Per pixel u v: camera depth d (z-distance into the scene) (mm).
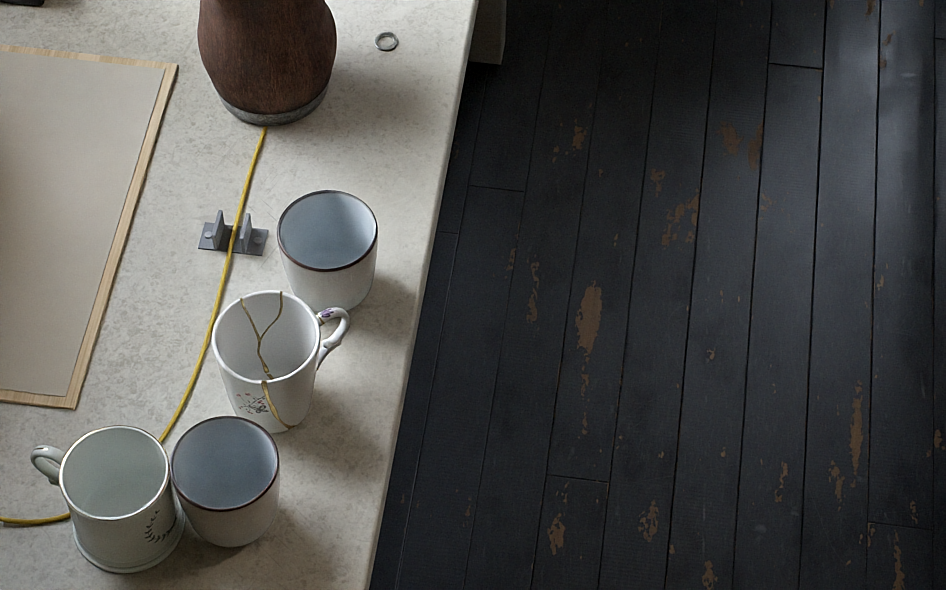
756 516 2466
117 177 1823
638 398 2566
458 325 2631
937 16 2962
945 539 2449
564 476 2498
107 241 1780
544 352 2606
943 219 2739
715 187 2770
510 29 2942
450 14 1952
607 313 2644
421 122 1871
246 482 1631
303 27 1767
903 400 2567
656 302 2655
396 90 1894
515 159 2797
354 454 1659
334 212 1730
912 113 2851
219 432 1589
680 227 2728
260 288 1757
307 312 1624
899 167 2793
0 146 1844
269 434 1569
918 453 2520
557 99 2862
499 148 2808
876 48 2924
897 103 2862
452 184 2770
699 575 2418
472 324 2632
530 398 2565
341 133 1862
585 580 2413
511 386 2575
